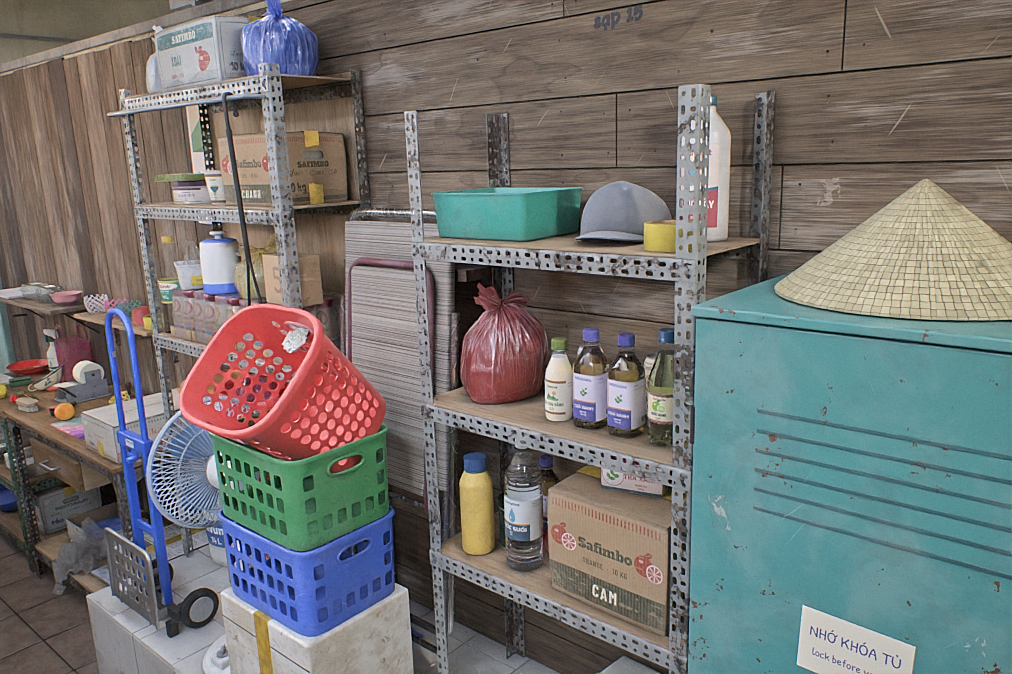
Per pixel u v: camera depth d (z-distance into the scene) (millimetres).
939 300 1001
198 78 2248
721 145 1451
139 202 2576
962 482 958
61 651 3005
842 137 1406
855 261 1101
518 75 1849
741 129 1523
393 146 2175
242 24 2181
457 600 2383
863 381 1011
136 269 3383
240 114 2627
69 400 3448
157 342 2687
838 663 1110
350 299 2143
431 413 1820
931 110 1306
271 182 2063
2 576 3580
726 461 1165
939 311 991
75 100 3451
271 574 1824
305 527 1727
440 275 1936
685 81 1580
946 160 1307
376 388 2109
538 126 1839
